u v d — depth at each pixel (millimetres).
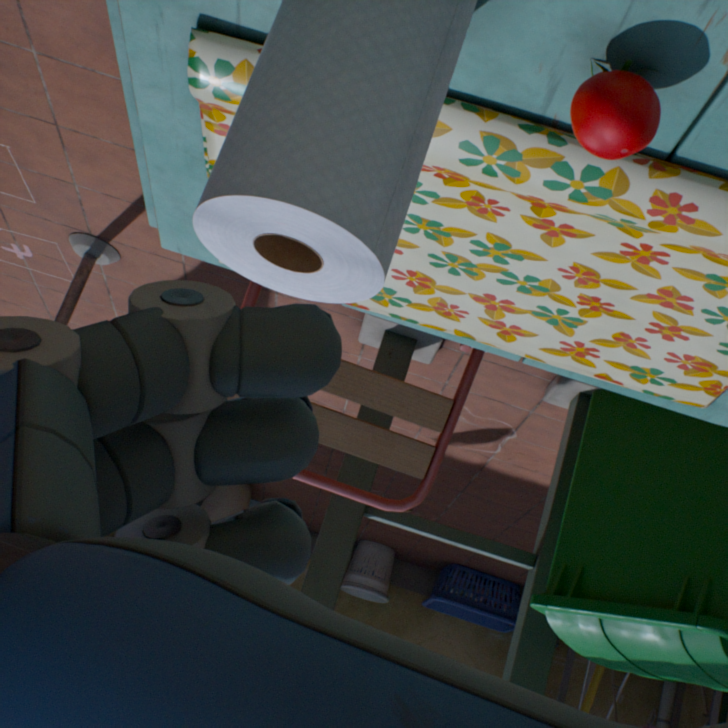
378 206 607
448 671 123
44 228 3247
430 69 646
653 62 722
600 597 2366
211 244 659
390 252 627
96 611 127
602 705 6172
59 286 3690
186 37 857
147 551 135
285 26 643
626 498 2442
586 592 2397
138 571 131
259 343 235
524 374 3175
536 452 3798
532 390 3273
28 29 2259
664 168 811
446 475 4407
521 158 834
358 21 625
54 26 2218
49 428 177
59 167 2826
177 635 123
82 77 2371
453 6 666
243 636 123
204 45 828
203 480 260
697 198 817
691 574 2245
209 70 842
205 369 235
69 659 124
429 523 2897
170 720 117
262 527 266
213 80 849
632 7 681
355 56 617
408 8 638
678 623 2178
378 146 609
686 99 746
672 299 1005
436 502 4858
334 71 612
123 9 847
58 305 3883
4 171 2953
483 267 1058
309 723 114
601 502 2484
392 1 635
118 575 131
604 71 726
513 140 823
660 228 859
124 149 2624
